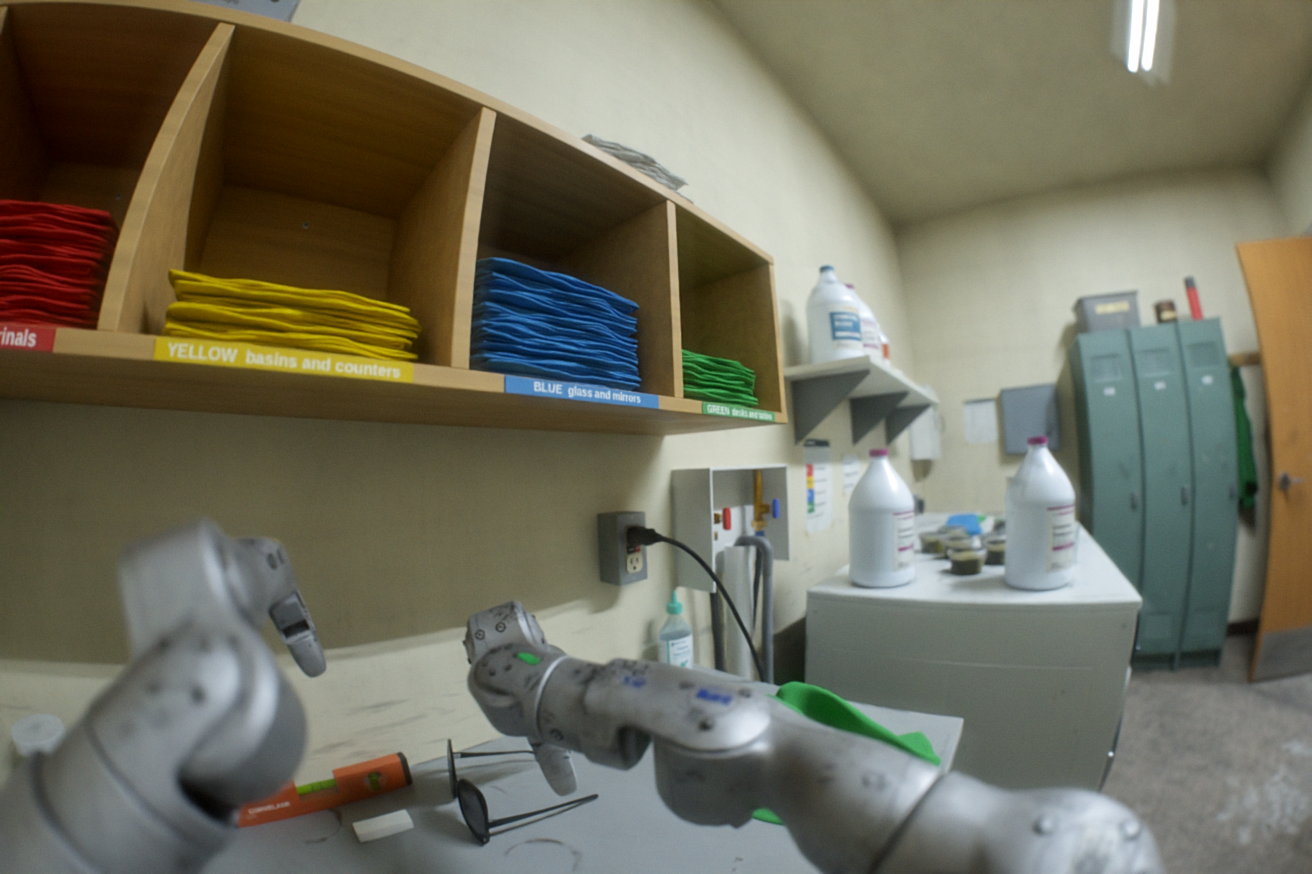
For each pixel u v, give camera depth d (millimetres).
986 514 1701
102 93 119
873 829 119
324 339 247
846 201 2005
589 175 451
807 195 1575
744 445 1042
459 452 543
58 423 179
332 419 423
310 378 233
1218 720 727
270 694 87
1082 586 629
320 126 294
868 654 834
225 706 72
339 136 315
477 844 309
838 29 1306
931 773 134
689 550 639
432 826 322
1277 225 937
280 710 89
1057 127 1542
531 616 313
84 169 168
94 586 194
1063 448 2126
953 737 435
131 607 72
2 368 78
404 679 445
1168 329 1404
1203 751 651
